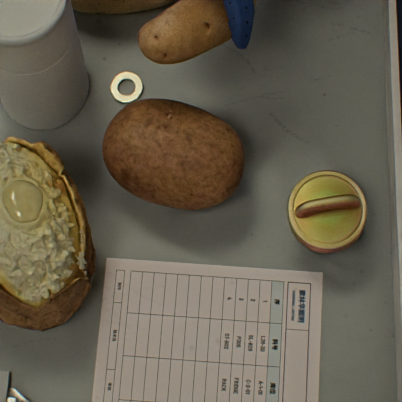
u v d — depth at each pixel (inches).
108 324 29.46
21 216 26.92
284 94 31.62
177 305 29.59
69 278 27.69
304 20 32.41
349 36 32.20
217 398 28.72
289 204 28.91
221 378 28.90
